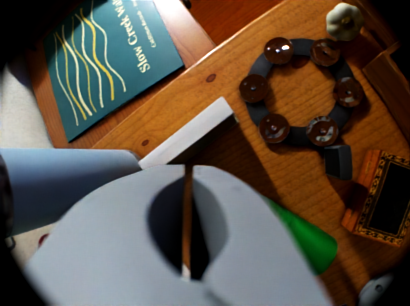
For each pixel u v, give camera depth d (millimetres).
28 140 401
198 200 85
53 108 439
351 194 248
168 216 79
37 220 150
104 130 399
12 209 124
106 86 390
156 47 362
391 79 194
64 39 424
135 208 56
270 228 52
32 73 464
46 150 178
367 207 214
